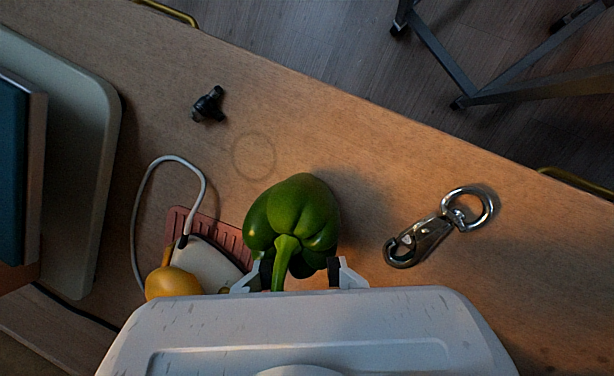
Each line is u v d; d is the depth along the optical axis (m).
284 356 0.127
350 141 0.255
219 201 0.313
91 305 0.434
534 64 0.888
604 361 0.253
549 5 0.838
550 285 0.246
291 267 0.226
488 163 0.231
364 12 0.970
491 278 0.258
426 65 0.967
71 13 0.293
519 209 0.235
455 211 0.235
